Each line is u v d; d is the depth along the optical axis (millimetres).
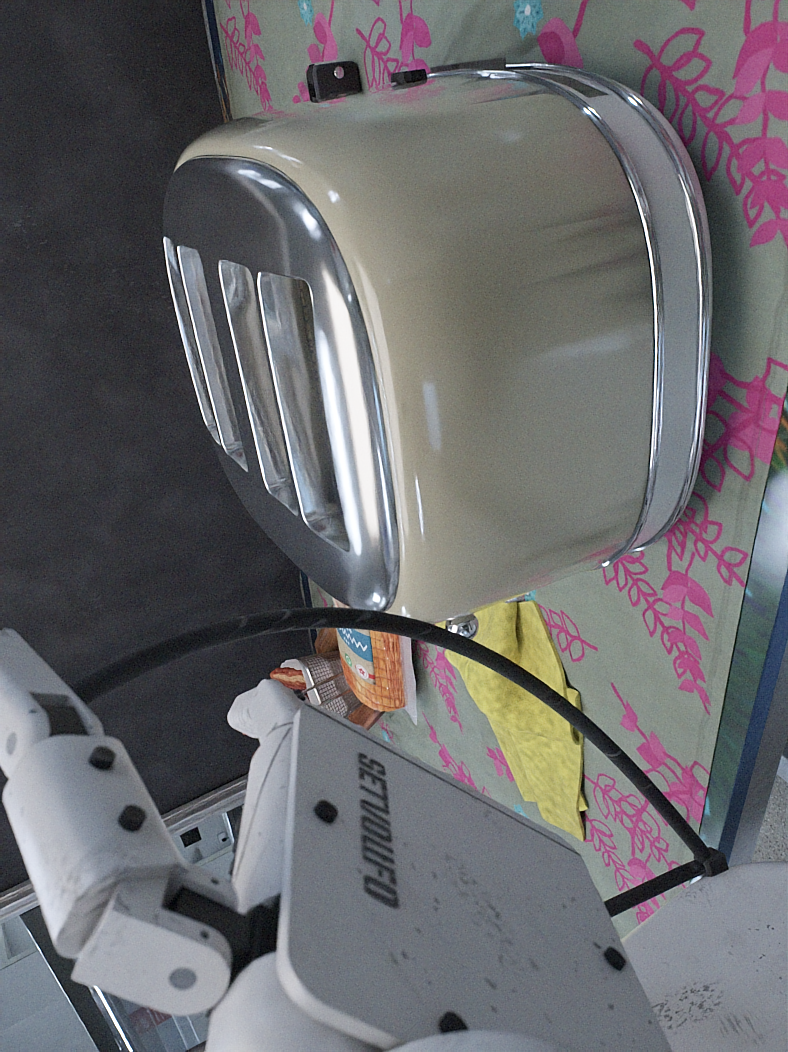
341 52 636
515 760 786
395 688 924
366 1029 109
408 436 343
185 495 1091
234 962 123
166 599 1147
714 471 447
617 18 402
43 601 1052
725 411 426
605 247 348
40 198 843
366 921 128
